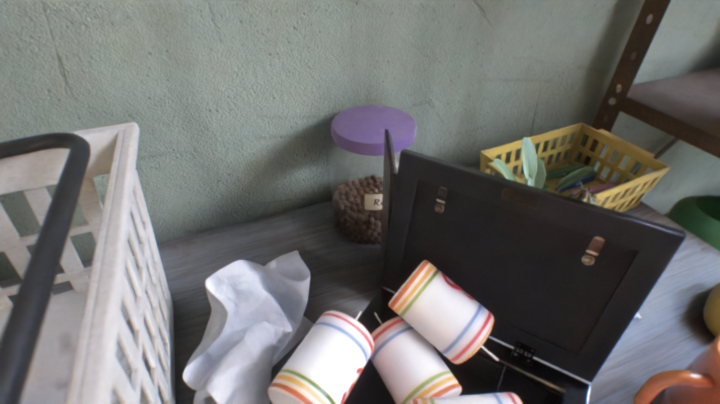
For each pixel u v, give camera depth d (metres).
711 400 0.273
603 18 0.557
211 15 0.371
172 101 0.403
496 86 0.558
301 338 0.382
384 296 0.366
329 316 0.294
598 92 0.650
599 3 0.539
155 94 0.393
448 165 0.286
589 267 0.266
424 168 0.297
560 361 0.308
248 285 0.365
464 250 0.312
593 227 0.252
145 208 0.343
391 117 0.434
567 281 0.278
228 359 0.305
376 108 0.452
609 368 0.359
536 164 0.379
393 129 0.411
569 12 0.528
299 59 0.427
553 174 0.583
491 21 0.491
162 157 0.435
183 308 0.410
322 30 0.418
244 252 0.474
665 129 0.557
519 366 0.312
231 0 0.369
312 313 0.405
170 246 0.482
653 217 0.527
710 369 0.275
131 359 0.225
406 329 0.314
